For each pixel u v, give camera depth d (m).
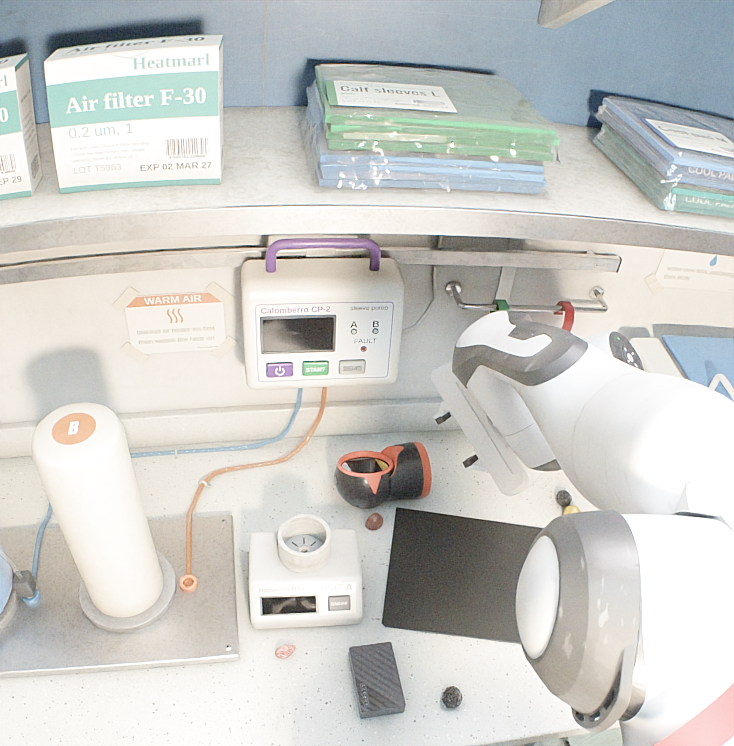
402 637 1.026
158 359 1.069
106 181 0.606
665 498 0.402
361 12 0.718
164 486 1.142
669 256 1.091
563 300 1.134
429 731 0.940
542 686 1.004
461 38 0.766
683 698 0.337
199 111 0.572
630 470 0.413
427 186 0.671
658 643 0.335
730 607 0.340
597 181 0.757
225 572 1.035
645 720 0.344
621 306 1.164
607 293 1.136
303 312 0.909
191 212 0.601
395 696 0.942
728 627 0.339
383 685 0.948
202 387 1.134
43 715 0.871
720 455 0.390
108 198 0.603
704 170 0.698
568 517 0.374
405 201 0.652
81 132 0.559
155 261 0.900
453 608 1.063
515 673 1.012
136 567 0.890
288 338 0.929
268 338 0.922
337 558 1.010
